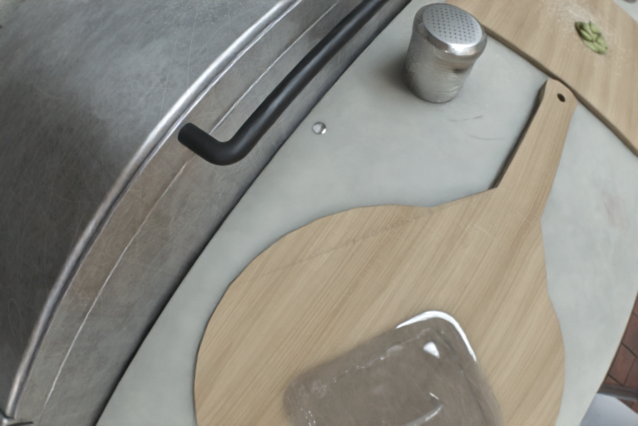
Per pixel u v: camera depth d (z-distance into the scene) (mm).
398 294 323
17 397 153
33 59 210
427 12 298
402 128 377
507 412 299
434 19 296
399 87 389
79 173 183
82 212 178
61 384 215
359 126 377
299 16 231
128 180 188
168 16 211
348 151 370
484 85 392
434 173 365
